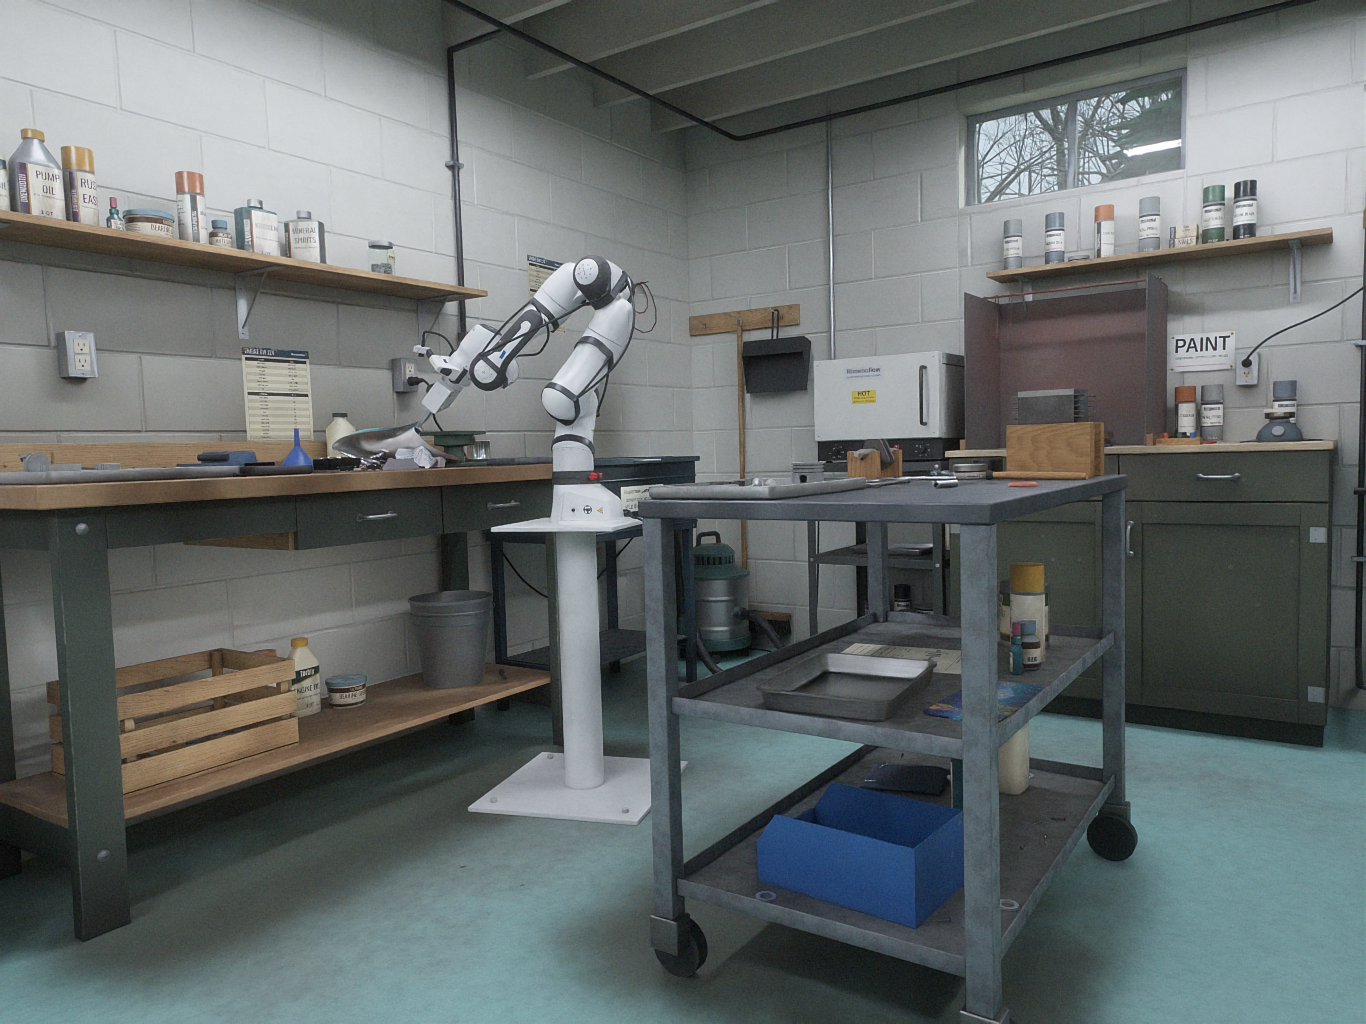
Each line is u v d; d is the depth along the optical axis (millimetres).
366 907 2045
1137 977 1705
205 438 2695
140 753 2132
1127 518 3091
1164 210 3500
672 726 1684
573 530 2495
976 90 3835
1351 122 3188
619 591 4239
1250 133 3341
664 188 4472
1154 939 1831
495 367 2624
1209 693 2999
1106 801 2185
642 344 4351
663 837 1692
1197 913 1926
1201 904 1962
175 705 2193
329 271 2761
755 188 4409
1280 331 3254
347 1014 1659
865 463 2199
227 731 2489
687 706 1661
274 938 1929
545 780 2754
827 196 4216
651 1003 1660
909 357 3591
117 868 1992
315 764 3003
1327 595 2831
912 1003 1640
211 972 1811
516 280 3686
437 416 3375
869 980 1712
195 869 2267
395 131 3213
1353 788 2577
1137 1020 1582
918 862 1557
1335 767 2738
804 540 4399
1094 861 2167
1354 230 3202
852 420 3736
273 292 2863
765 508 1524
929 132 3949
